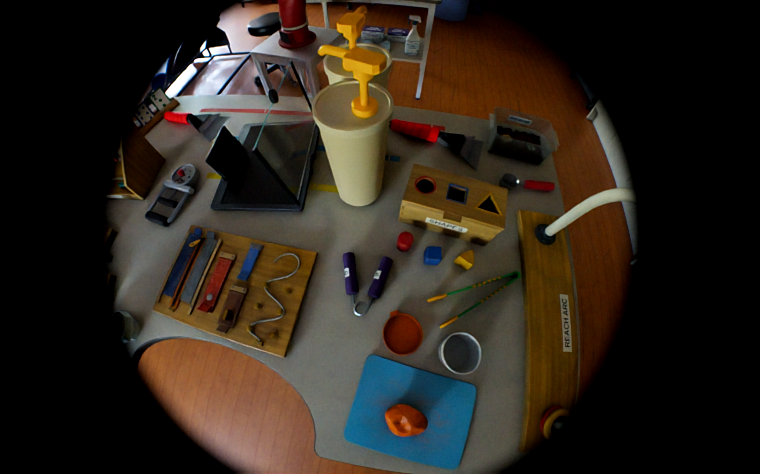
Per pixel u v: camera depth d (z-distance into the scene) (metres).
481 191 0.481
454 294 0.489
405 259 0.521
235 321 0.453
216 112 0.735
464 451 0.371
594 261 1.286
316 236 0.545
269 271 0.498
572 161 1.605
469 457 0.366
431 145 0.656
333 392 0.418
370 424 0.391
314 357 0.443
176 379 1.047
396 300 0.486
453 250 0.529
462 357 0.437
